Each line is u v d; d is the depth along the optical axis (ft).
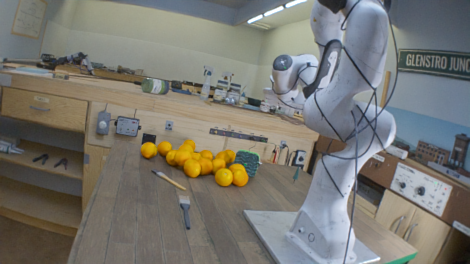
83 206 4.786
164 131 4.968
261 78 14.627
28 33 7.640
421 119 4.945
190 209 2.469
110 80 6.319
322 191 2.062
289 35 12.250
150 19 13.740
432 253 2.478
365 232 2.558
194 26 14.437
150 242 1.785
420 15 4.970
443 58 4.292
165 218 2.188
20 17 6.584
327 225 1.933
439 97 4.470
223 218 2.436
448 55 4.135
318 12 2.231
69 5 11.229
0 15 5.229
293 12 10.423
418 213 2.968
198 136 5.151
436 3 4.366
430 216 2.733
